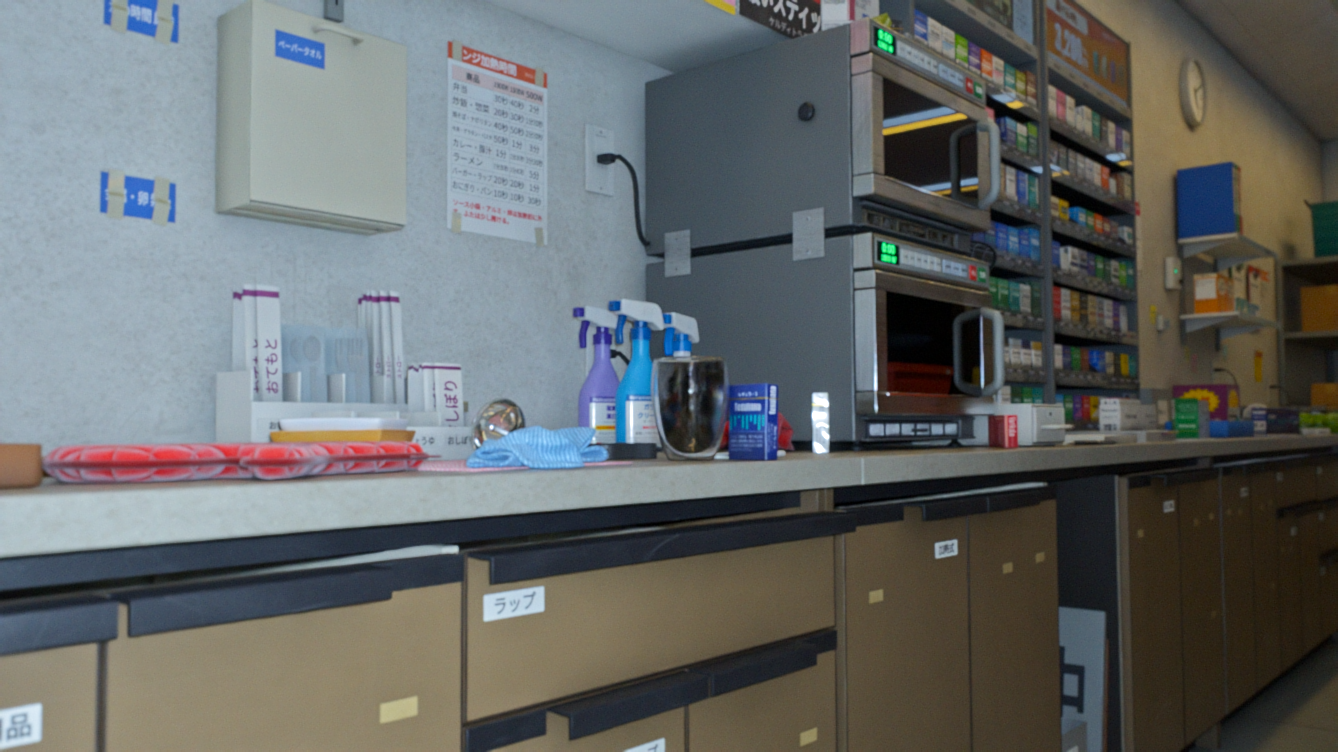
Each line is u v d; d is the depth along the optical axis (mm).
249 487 743
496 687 946
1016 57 2694
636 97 2012
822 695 1332
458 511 877
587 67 1916
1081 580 2246
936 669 1558
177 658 737
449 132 1678
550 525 1062
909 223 1822
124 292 1301
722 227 1851
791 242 1842
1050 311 2717
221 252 1395
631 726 1073
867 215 1724
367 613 851
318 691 816
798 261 1744
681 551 1088
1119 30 4102
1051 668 1874
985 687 1676
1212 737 2703
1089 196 2987
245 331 1316
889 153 1722
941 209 1826
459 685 916
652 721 1097
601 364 1773
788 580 1286
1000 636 1724
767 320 1781
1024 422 1939
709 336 1862
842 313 1686
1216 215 4429
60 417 1242
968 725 1628
